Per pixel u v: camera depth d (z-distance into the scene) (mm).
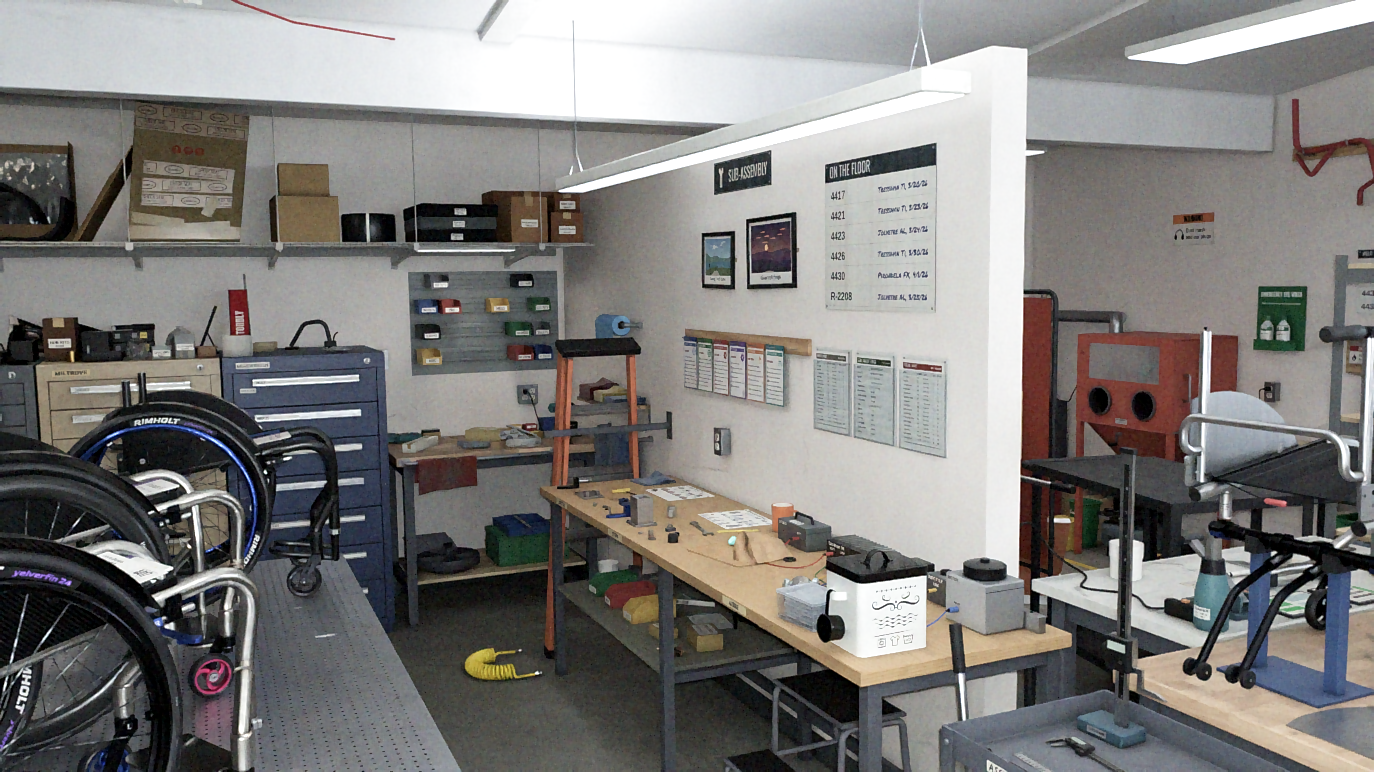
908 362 3361
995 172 2992
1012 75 2989
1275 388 6153
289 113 5721
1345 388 5825
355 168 5985
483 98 4318
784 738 4213
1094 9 4485
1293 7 3931
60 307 5467
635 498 4072
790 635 2823
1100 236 7346
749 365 4307
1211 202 6531
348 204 5986
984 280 3034
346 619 3048
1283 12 3968
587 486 4886
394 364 6158
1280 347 6060
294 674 2621
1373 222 5641
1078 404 6865
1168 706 2310
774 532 3943
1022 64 2999
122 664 2277
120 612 1587
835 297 3740
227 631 2482
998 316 3038
